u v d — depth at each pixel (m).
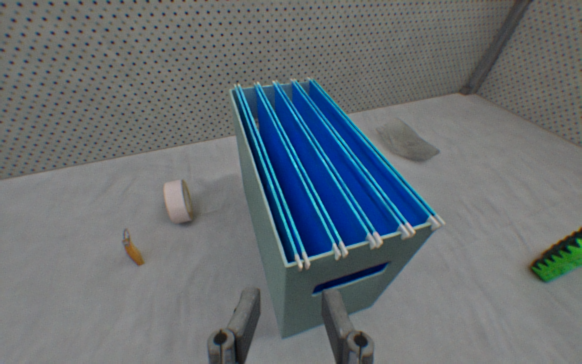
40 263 0.420
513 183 0.606
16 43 0.416
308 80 0.419
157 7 0.453
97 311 0.371
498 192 0.582
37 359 0.327
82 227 0.473
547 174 0.635
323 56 0.645
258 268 0.428
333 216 0.268
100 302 0.380
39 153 0.545
